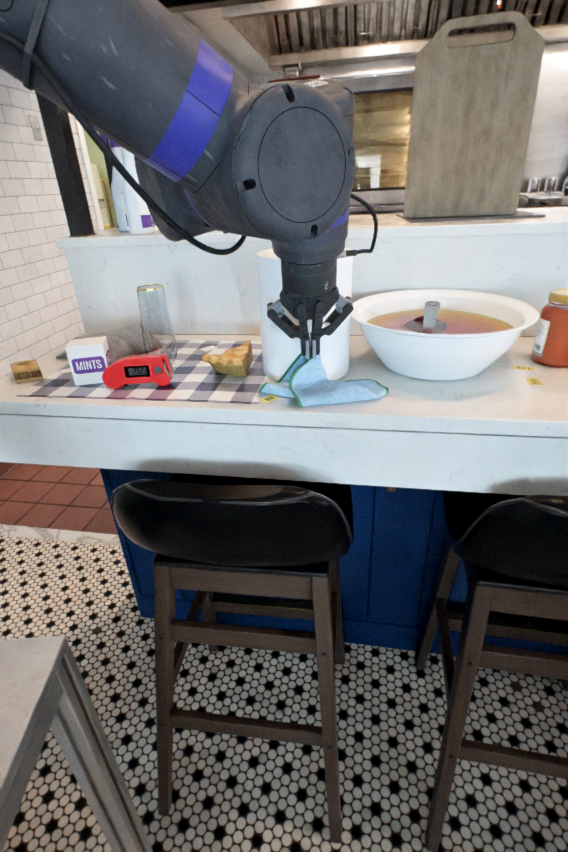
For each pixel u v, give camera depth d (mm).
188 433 743
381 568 1204
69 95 280
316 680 1264
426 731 1135
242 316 1030
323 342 742
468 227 855
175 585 883
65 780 1077
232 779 1063
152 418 737
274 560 736
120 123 294
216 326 1052
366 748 1107
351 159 330
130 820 765
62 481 2200
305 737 907
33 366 838
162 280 1023
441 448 675
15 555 1761
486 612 791
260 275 734
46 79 262
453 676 865
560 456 648
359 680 1258
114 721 1192
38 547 1795
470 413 654
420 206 973
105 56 264
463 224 860
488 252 882
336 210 341
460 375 744
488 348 691
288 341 743
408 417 657
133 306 1065
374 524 1140
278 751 1111
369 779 1050
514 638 1137
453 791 1022
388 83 2319
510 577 780
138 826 784
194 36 293
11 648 555
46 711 516
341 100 445
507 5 2723
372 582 1234
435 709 1180
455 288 923
